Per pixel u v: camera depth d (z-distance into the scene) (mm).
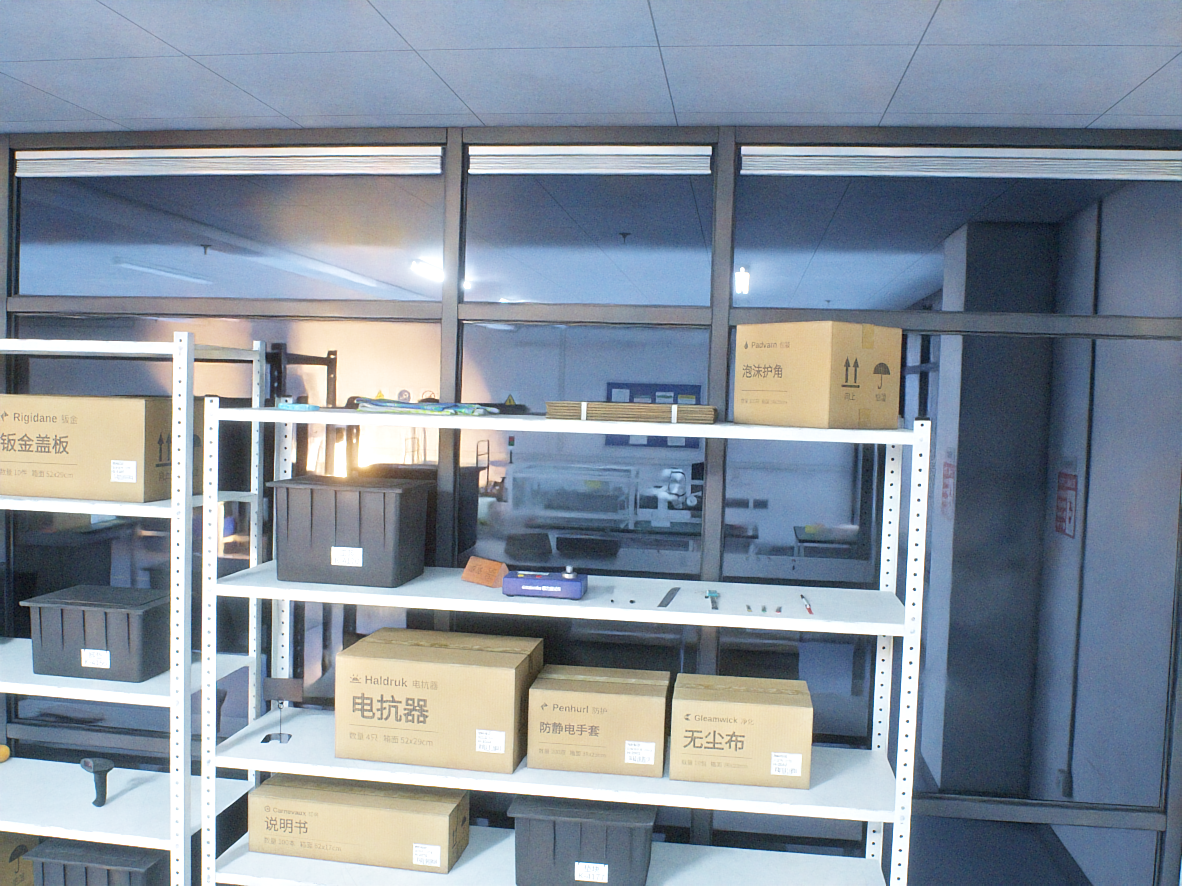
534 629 5012
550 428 2834
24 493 3119
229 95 3062
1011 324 3166
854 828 4643
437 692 2966
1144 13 2186
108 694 3044
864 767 3084
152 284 5211
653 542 5171
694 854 3257
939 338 5168
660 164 3293
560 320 3351
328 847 3119
